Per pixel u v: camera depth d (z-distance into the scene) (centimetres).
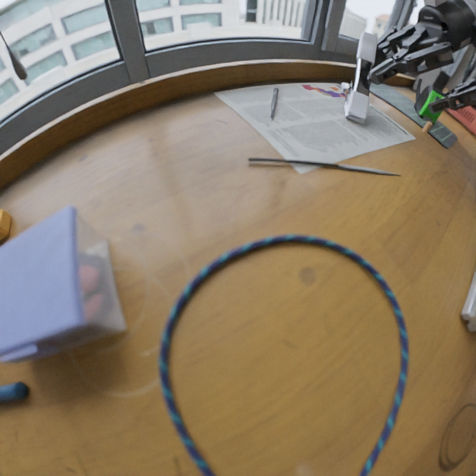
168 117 18.5
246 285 10.0
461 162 18.5
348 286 9.8
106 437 5.6
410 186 14.2
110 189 13.3
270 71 23.0
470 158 20.1
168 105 20.1
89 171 14.6
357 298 9.5
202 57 35.1
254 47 37.5
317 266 10.5
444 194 14.1
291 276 10.2
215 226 11.7
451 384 5.9
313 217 12.1
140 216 12.1
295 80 25.6
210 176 13.8
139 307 9.3
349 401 6.7
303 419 6.5
